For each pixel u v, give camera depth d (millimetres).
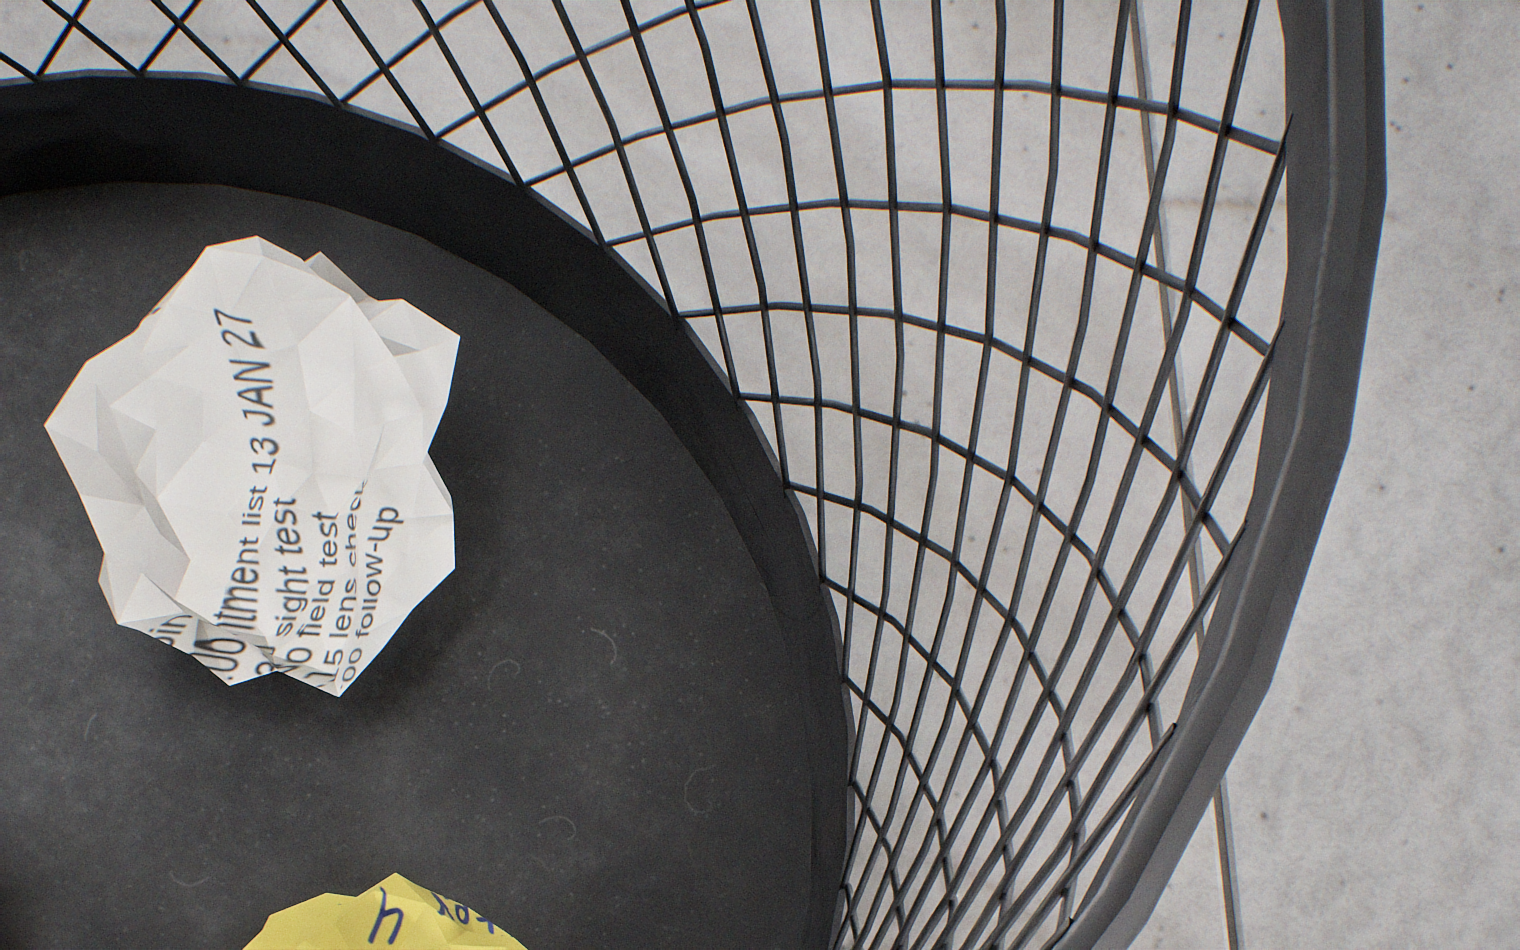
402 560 579
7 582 602
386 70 566
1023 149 626
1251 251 337
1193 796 295
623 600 602
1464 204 625
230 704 598
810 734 593
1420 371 619
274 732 597
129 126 599
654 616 602
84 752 596
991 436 615
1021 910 361
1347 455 616
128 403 558
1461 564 612
